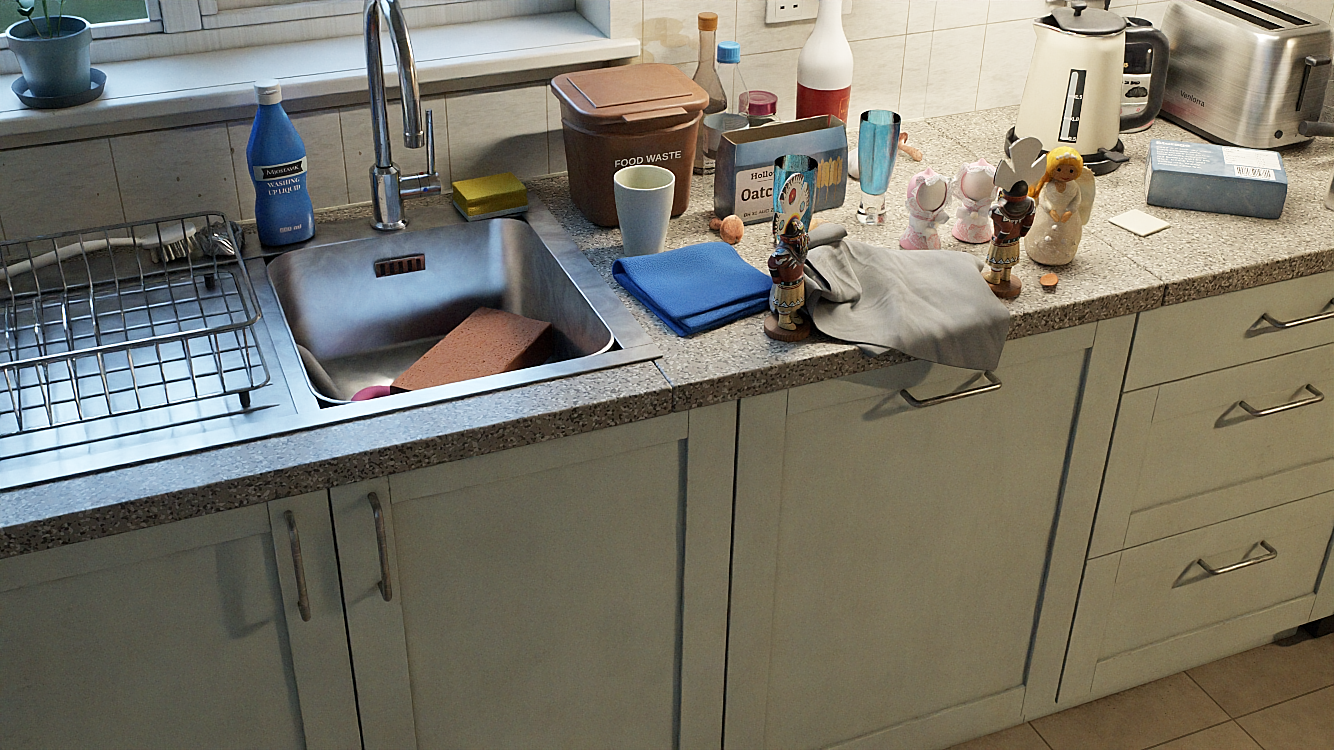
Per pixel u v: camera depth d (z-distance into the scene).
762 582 1.918
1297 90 2.202
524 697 1.861
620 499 1.759
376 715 1.767
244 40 2.020
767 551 1.893
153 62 1.966
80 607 1.538
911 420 1.888
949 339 1.765
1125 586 2.253
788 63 2.211
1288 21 2.257
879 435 1.879
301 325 1.966
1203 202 2.062
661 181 1.912
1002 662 2.225
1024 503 2.060
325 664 1.697
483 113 2.054
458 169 2.082
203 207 1.962
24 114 1.798
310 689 1.707
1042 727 2.422
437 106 2.022
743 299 1.797
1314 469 2.285
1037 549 2.122
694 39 2.128
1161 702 2.477
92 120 1.827
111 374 1.654
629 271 1.835
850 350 1.724
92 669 1.582
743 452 1.791
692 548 1.837
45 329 1.740
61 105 1.813
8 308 1.649
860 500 1.925
